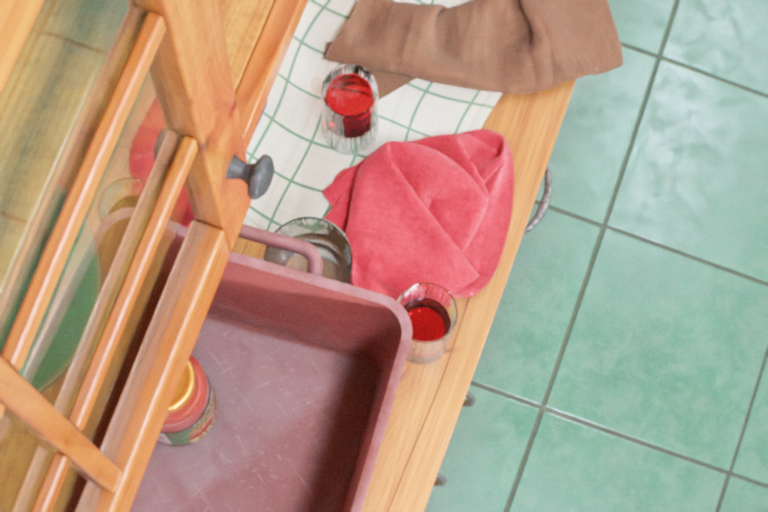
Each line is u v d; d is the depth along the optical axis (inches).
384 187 61.43
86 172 28.09
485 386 96.98
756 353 97.61
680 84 102.24
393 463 60.15
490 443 96.00
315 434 60.25
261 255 62.22
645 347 97.65
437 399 60.81
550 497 95.16
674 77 102.36
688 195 100.25
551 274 98.80
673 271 98.94
